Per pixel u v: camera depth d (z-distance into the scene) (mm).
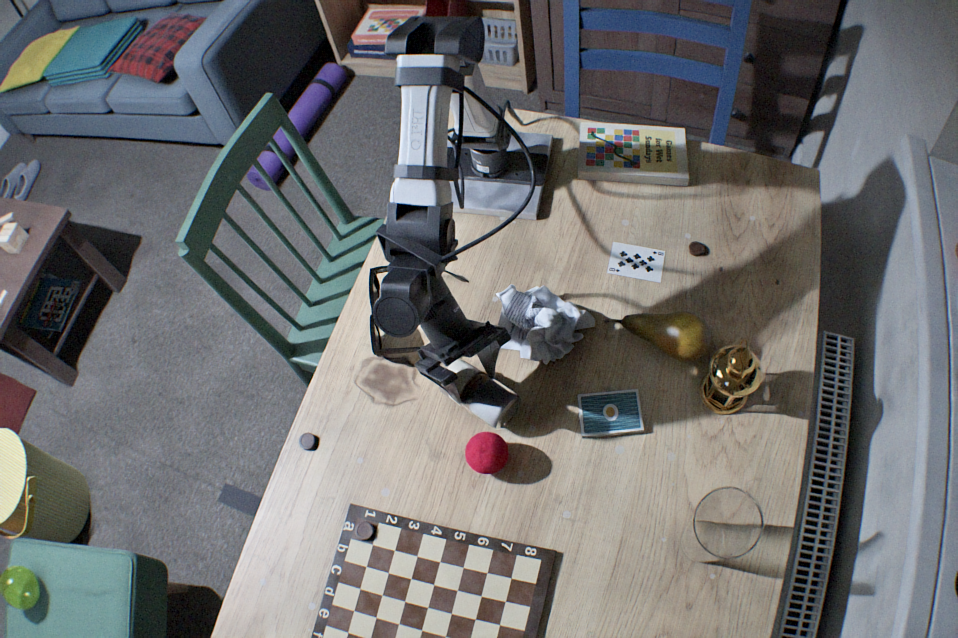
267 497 900
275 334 1289
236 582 842
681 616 757
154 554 1632
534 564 808
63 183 2471
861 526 851
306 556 852
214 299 2024
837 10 1524
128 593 1251
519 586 797
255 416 1806
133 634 1213
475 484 877
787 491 813
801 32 1535
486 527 847
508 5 2229
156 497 1716
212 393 1859
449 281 1036
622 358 939
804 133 1911
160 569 1390
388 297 719
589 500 847
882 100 1097
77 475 1732
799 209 1026
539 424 907
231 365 1897
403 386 959
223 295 1135
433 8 2206
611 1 1699
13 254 1690
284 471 916
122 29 2081
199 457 1763
